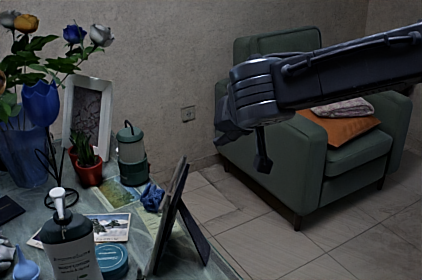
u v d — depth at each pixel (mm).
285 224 2204
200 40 2303
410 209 2280
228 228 2185
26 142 2016
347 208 2306
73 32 1159
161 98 2325
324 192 2050
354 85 409
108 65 2084
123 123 2264
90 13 1928
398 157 2273
